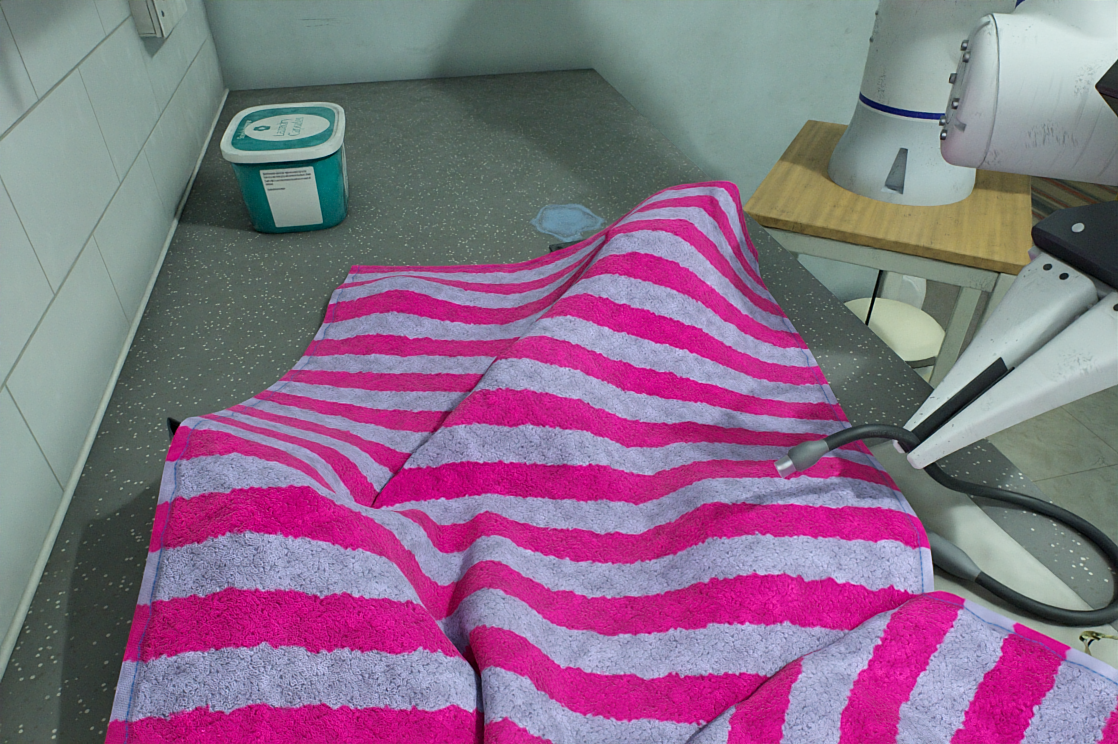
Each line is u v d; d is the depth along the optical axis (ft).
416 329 2.052
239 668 1.062
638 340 1.820
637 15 4.292
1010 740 1.097
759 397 1.818
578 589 1.374
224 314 2.167
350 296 2.148
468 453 1.560
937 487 1.611
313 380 1.858
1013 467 1.670
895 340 5.243
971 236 3.101
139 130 2.424
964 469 1.664
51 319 1.632
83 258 1.845
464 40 4.133
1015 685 1.131
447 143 3.339
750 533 1.338
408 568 1.287
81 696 1.220
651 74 4.507
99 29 2.195
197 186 2.926
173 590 1.104
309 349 2.001
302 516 1.159
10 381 1.430
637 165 3.139
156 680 1.050
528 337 1.708
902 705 1.157
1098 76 1.514
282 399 1.722
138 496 1.581
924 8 2.994
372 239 2.564
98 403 1.808
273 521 1.138
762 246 2.541
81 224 1.863
